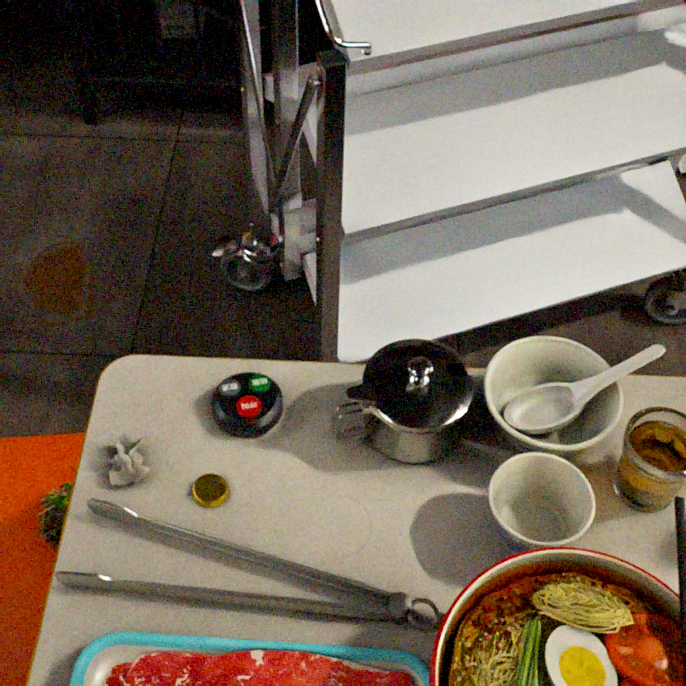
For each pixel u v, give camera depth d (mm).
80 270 1940
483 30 1169
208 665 680
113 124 2218
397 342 807
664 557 758
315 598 731
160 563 745
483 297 1640
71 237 1996
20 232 2002
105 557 747
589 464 809
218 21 2295
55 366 1794
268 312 1885
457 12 1167
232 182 2109
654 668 617
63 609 721
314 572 725
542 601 645
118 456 789
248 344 1836
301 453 809
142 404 835
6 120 2218
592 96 1460
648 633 640
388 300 1607
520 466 754
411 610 727
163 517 770
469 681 619
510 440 789
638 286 1949
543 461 753
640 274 1704
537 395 822
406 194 1372
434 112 1405
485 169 1403
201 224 2028
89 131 2201
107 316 1870
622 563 660
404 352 799
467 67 1467
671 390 858
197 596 719
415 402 767
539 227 1686
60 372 1786
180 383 850
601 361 809
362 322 1591
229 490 784
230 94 2139
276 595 732
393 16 1150
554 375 838
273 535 762
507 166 1410
